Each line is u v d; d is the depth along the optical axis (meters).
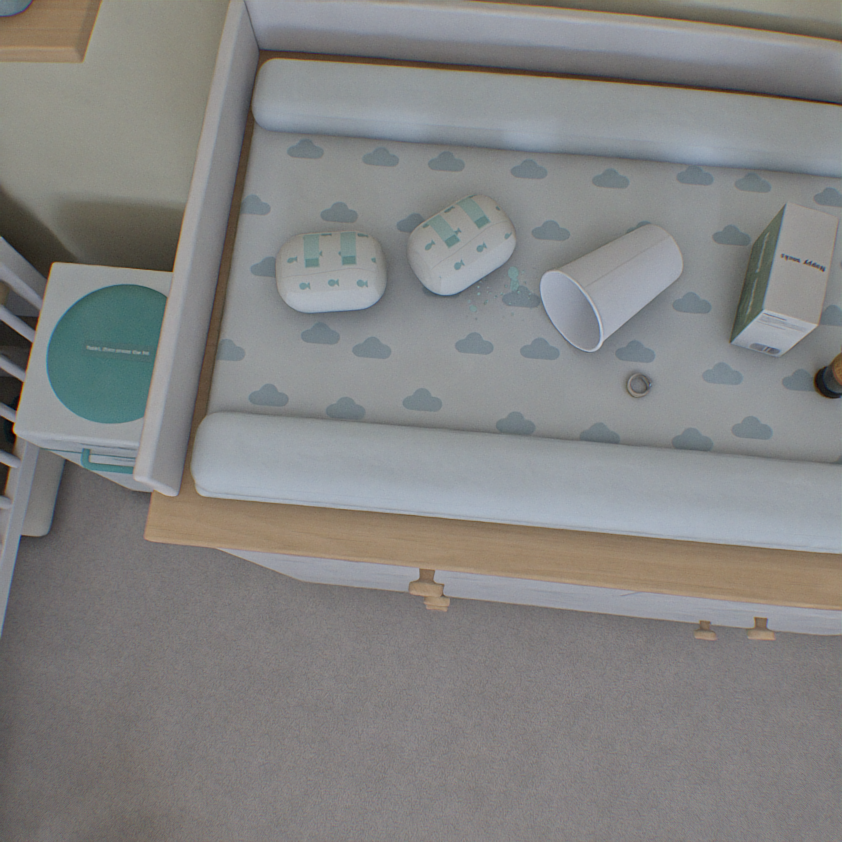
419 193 0.826
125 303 1.252
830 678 1.586
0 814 1.530
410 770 1.551
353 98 0.819
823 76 0.839
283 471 0.724
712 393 0.771
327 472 0.723
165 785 1.546
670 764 1.550
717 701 1.578
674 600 1.002
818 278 0.707
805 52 0.808
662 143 0.812
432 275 0.752
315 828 1.526
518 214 0.819
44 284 1.451
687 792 1.536
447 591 1.368
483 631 1.614
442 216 0.758
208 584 1.641
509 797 1.538
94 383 1.220
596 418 0.765
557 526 0.747
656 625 1.615
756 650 1.601
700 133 0.807
